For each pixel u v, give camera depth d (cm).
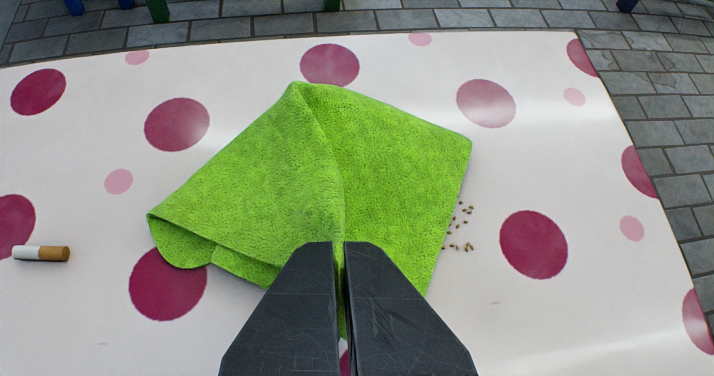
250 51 27.4
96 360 18.6
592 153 25.0
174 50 27.2
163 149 23.8
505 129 25.4
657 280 21.5
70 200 22.1
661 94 127.9
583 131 25.7
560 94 27.0
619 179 24.3
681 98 127.8
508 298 20.8
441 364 11.4
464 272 21.3
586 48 134.8
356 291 13.9
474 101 26.3
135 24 130.2
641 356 19.7
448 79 27.0
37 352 18.6
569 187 23.8
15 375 18.0
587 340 20.0
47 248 20.1
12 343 18.7
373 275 14.7
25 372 18.1
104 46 125.4
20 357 18.4
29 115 24.5
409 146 22.2
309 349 11.8
